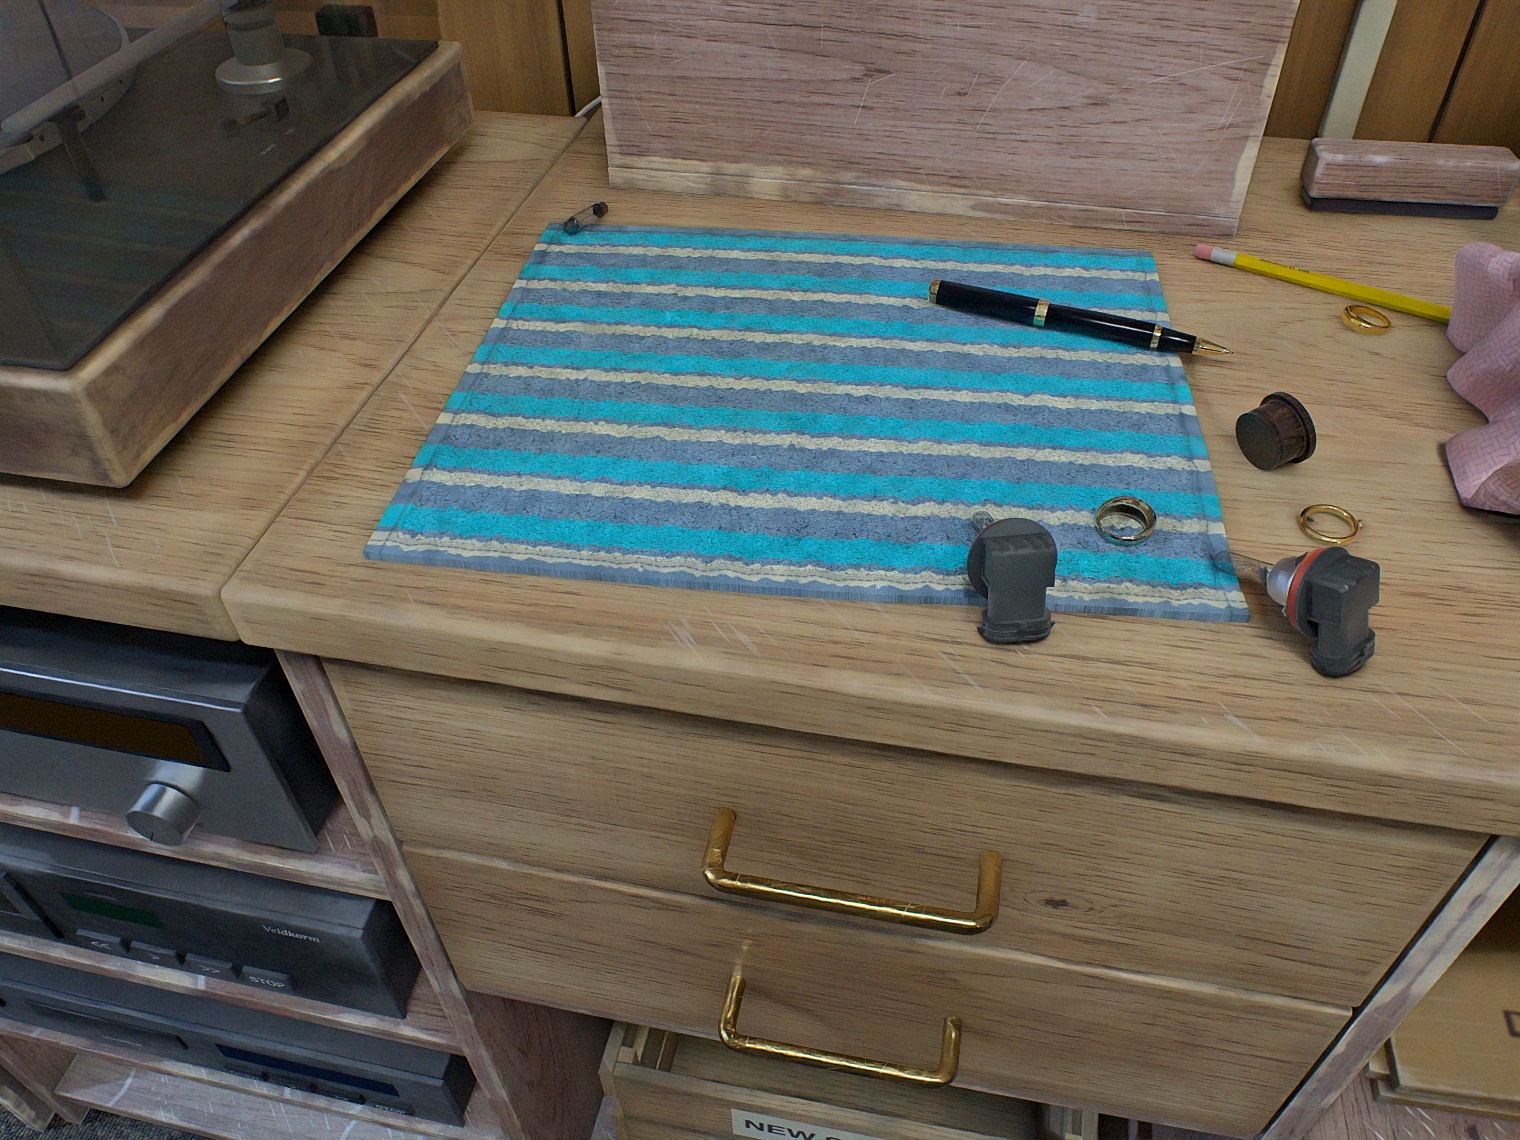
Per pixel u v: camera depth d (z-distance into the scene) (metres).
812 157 0.622
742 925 0.539
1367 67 0.657
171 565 0.431
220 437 0.489
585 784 0.482
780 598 0.414
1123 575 0.414
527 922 0.583
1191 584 0.411
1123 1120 0.926
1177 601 0.405
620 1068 0.831
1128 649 0.394
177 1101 1.048
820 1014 0.587
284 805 0.573
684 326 0.540
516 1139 0.834
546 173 0.680
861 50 0.577
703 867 0.455
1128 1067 0.561
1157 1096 0.577
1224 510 0.446
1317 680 0.383
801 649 0.396
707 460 0.466
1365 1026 0.494
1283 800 0.378
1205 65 0.549
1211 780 0.379
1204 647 0.394
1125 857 0.441
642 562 0.423
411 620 0.409
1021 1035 0.559
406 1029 0.749
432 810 0.524
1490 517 0.442
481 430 0.483
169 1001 0.869
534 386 0.506
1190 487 0.450
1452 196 0.612
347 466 0.473
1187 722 0.370
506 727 0.465
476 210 0.641
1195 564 0.418
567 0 0.739
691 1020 0.624
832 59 0.583
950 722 0.385
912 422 0.483
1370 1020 0.490
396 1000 0.726
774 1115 0.817
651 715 0.440
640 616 0.408
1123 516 0.438
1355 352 0.527
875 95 0.592
